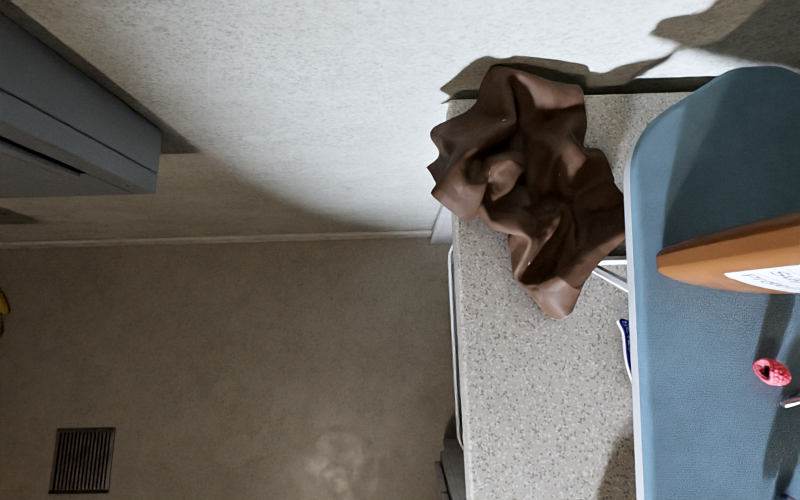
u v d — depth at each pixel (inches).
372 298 51.24
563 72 16.99
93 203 34.60
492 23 13.95
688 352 11.08
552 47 15.33
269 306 51.26
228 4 12.78
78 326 51.15
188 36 14.20
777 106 12.53
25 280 52.49
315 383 49.24
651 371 10.99
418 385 48.99
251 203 35.89
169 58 15.39
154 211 37.76
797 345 11.06
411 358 49.65
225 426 48.41
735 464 10.48
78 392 49.50
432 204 37.85
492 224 14.69
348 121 20.87
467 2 12.96
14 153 14.36
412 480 46.84
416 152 25.22
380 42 14.78
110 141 17.38
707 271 9.61
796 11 13.75
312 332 50.50
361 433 47.98
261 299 51.46
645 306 11.38
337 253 52.51
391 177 29.85
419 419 48.19
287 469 47.31
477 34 14.49
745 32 14.76
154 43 14.52
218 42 14.56
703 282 10.34
